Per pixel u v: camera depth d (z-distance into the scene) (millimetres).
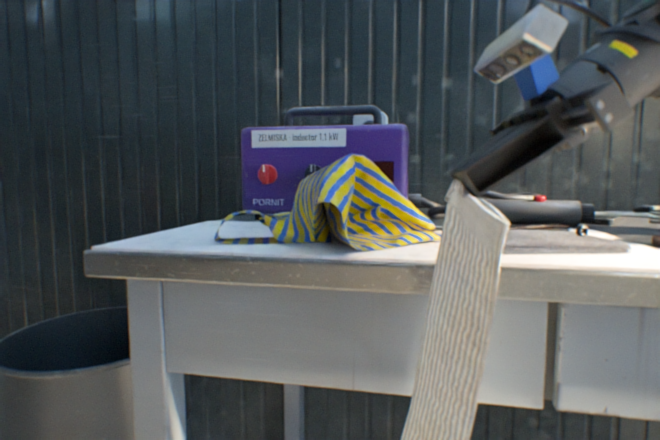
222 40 1152
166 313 488
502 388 423
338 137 715
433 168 1077
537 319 410
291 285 419
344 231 418
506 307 414
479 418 1118
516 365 418
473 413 341
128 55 1210
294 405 1114
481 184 338
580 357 402
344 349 451
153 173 1232
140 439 508
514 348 416
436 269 371
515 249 424
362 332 445
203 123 1186
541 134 330
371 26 1072
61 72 1258
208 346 482
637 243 515
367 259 409
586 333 398
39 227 1327
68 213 1301
